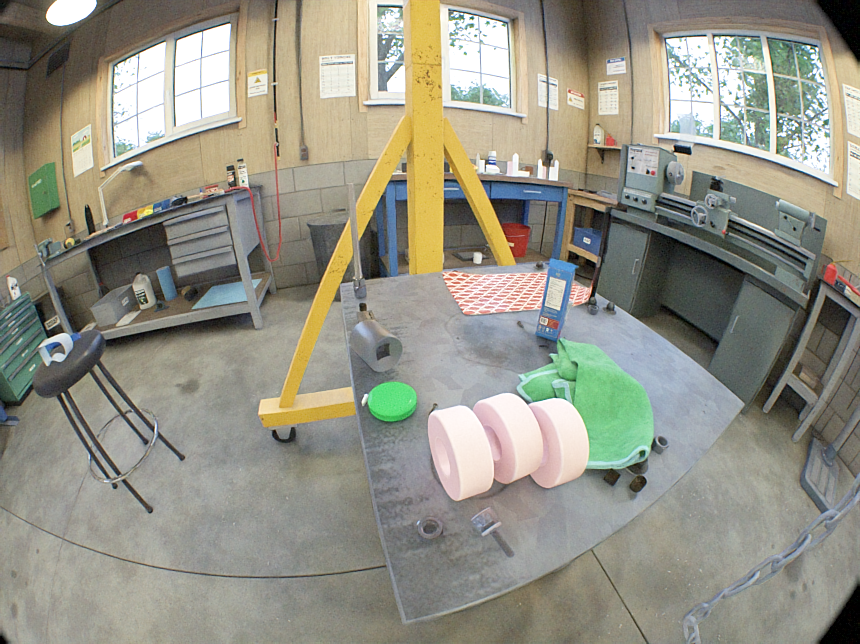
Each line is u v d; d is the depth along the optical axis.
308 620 0.483
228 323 1.893
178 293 1.950
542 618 0.467
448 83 1.947
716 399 0.247
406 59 0.562
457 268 2.120
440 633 0.470
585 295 0.501
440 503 0.201
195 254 1.435
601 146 2.103
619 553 0.577
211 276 2.156
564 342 0.346
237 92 1.508
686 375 0.298
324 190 2.113
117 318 1.537
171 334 1.767
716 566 0.374
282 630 0.440
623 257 1.735
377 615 0.518
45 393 0.365
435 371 0.344
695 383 0.281
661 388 0.285
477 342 0.394
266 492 0.841
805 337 0.565
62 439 0.759
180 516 0.681
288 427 0.966
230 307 1.673
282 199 2.053
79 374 0.467
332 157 2.001
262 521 0.742
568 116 2.216
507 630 0.456
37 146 0.784
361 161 2.075
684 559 0.462
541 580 0.570
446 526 0.184
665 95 1.363
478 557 0.160
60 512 0.437
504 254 0.881
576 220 2.827
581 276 2.544
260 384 1.341
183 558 0.550
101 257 1.671
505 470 0.193
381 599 0.561
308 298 2.207
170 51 1.114
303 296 2.244
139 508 0.648
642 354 0.349
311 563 0.641
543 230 2.708
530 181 1.850
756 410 0.864
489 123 2.135
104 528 0.506
